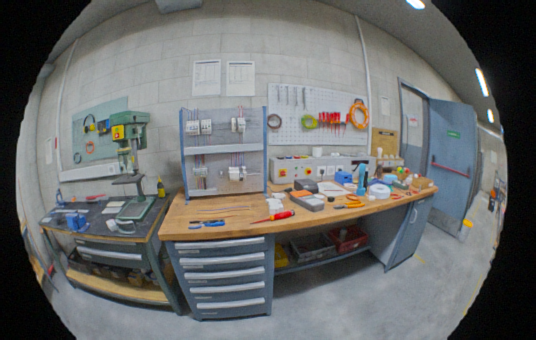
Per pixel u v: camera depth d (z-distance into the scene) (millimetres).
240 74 1365
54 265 884
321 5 1262
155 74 1202
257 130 1200
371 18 1269
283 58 1396
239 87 1395
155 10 955
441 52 1067
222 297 1032
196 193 1181
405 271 1401
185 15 1074
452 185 1698
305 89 1462
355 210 1037
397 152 1946
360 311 1108
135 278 1093
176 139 1401
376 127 1776
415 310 847
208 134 1140
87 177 1213
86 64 899
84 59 858
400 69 1658
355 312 1113
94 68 966
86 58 867
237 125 1165
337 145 1721
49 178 1040
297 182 1367
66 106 950
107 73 1047
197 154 1140
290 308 1281
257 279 1039
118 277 1060
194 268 929
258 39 1302
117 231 847
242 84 1393
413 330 636
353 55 1500
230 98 1410
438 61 1409
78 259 1093
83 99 1027
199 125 1111
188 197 1216
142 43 1064
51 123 894
